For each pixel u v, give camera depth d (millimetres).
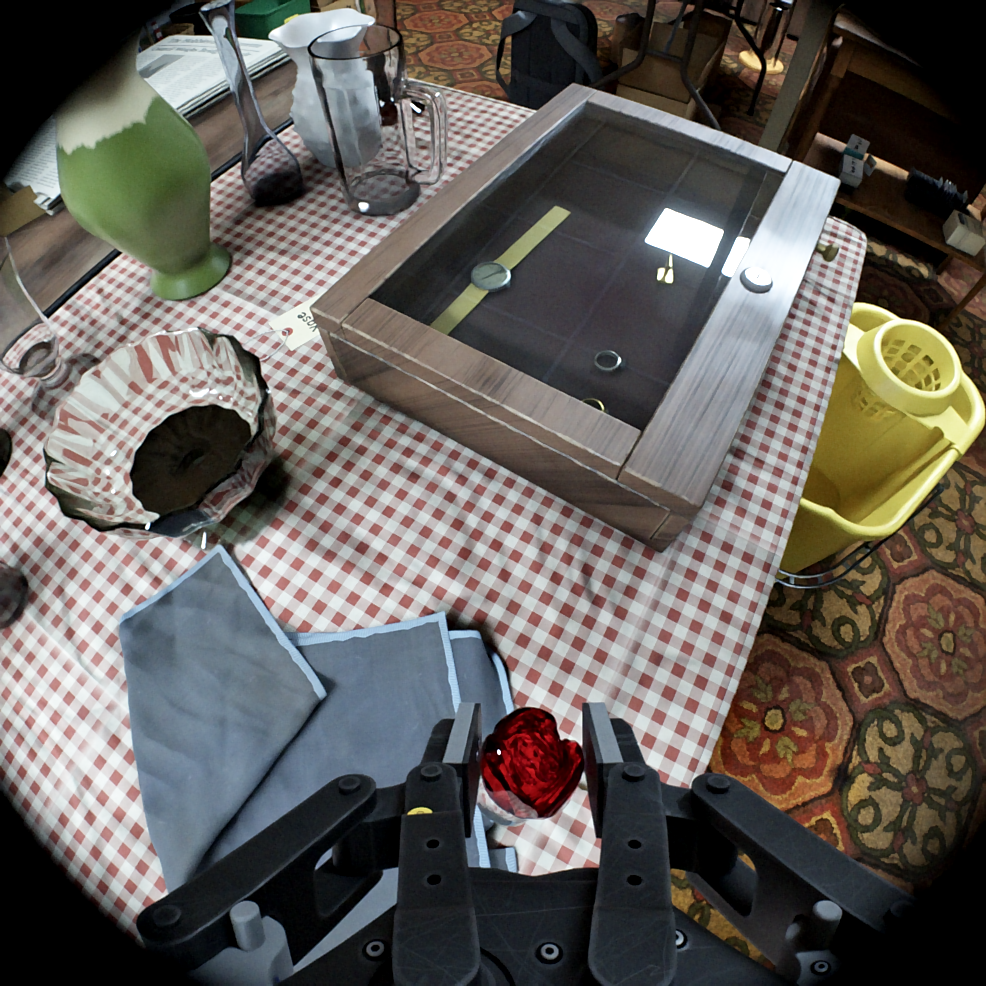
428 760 133
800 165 445
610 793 110
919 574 1122
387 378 368
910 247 1666
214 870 84
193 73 637
